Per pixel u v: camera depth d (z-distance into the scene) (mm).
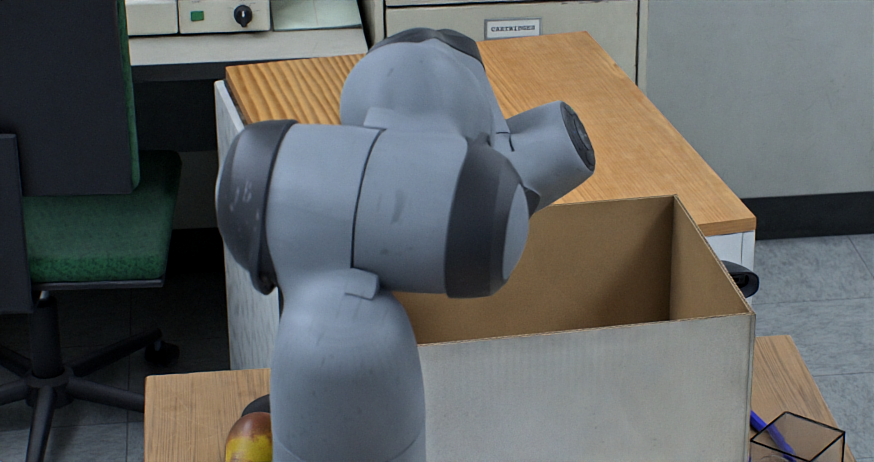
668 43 4673
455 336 2633
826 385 4322
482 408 2329
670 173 3286
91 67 3545
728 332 2356
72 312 4563
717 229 3145
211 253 4714
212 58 3806
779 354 2807
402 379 1561
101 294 4635
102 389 4059
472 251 1543
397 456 1597
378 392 1549
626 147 3371
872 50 4748
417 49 1641
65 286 3770
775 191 4854
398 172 1551
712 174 3284
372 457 1582
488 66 3663
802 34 4709
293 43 3874
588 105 3517
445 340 2633
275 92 3555
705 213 3164
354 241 1550
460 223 1539
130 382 4308
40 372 4054
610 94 3559
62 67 3541
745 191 4843
